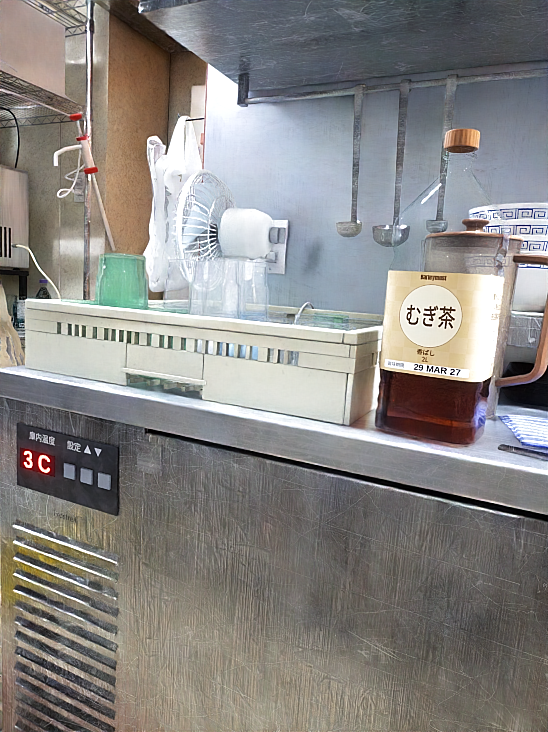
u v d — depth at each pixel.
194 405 0.633
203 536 0.648
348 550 0.566
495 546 0.500
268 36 0.932
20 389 0.757
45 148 2.351
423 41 0.913
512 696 0.508
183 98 2.478
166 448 0.658
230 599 0.640
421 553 0.532
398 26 0.867
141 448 0.670
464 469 0.502
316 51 0.979
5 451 0.801
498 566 0.501
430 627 0.536
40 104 1.960
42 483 0.768
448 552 0.520
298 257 1.203
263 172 1.219
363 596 0.564
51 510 0.771
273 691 0.627
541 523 0.481
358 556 0.562
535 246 0.790
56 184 2.345
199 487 0.643
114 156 2.249
